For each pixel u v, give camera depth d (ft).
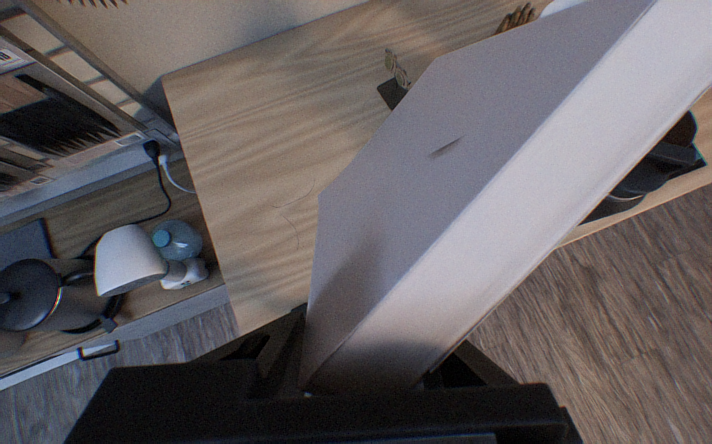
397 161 0.528
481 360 0.324
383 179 0.528
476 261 0.290
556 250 4.507
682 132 1.933
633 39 0.250
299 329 0.376
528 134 0.269
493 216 0.280
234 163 2.059
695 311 4.316
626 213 1.950
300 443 0.205
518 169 0.271
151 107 2.345
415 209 0.357
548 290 4.403
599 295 4.379
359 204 0.551
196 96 2.157
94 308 2.639
